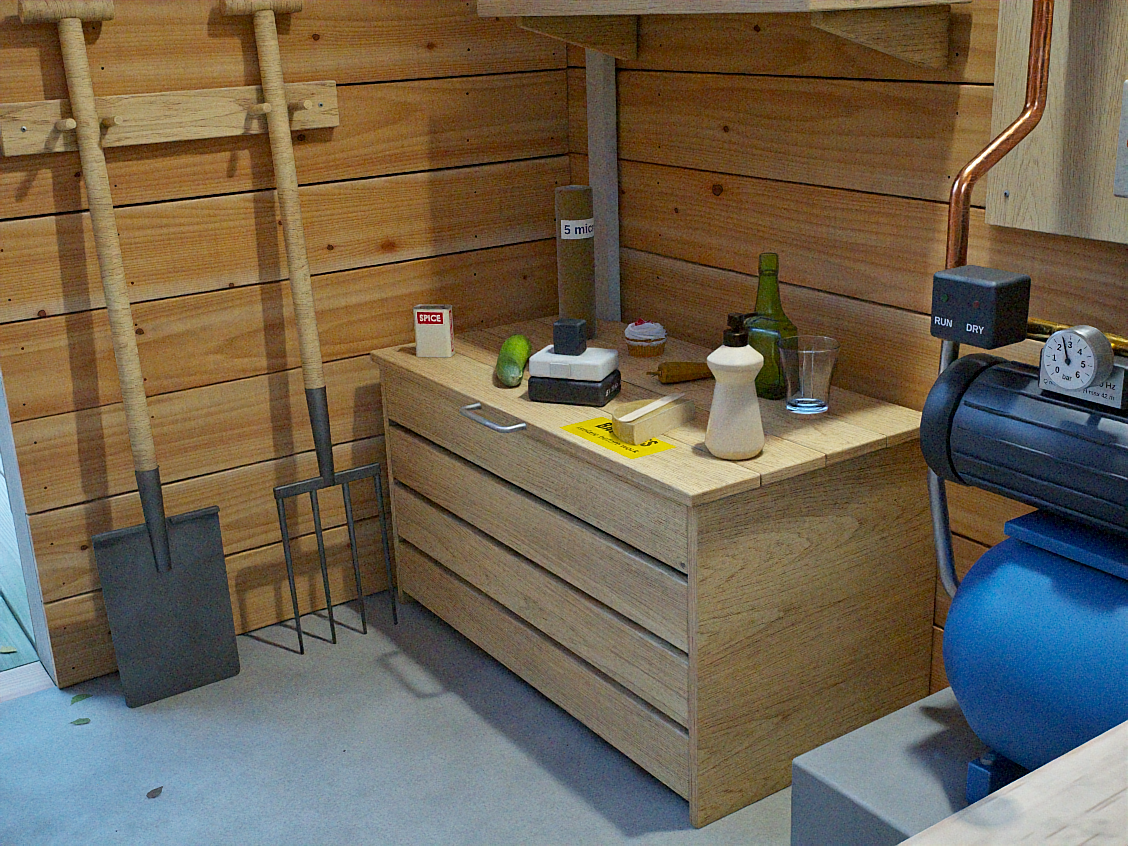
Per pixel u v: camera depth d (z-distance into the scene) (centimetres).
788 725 167.9
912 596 176.0
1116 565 123.7
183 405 202.3
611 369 181.3
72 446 194.2
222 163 196.4
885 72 168.4
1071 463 124.1
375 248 214.3
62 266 187.1
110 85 184.5
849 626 170.0
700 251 207.0
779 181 189.2
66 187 184.6
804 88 180.6
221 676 203.3
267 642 215.1
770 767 167.9
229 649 203.4
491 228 225.9
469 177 220.9
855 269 179.8
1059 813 20.0
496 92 219.9
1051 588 127.7
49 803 173.4
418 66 210.5
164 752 184.3
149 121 186.4
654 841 161.0
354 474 210.4
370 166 210.2
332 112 201.7
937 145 163.6
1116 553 125.5
